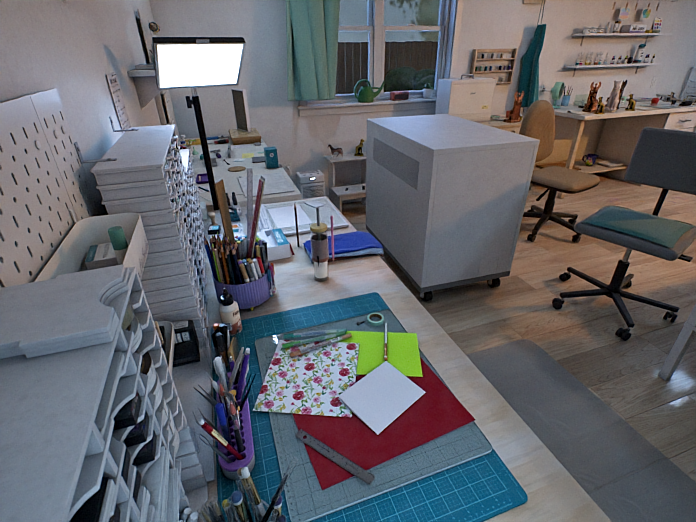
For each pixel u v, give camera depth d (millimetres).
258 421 714
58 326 304
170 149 872
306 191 3337
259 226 1470
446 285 2267
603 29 3744
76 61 848
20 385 270
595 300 2315
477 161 1935
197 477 596
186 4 2691
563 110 3738
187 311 833
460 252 2183
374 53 3338
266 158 2158
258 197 969
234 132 2898
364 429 690
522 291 2409
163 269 775
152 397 404
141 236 620
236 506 475
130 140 865
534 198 3868
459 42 3455
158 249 754
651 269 2625
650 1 3912
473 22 3414
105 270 381
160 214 722
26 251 459
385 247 2678
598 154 4552
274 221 1527
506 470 626
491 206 2095
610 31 3918
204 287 1063
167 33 2730
